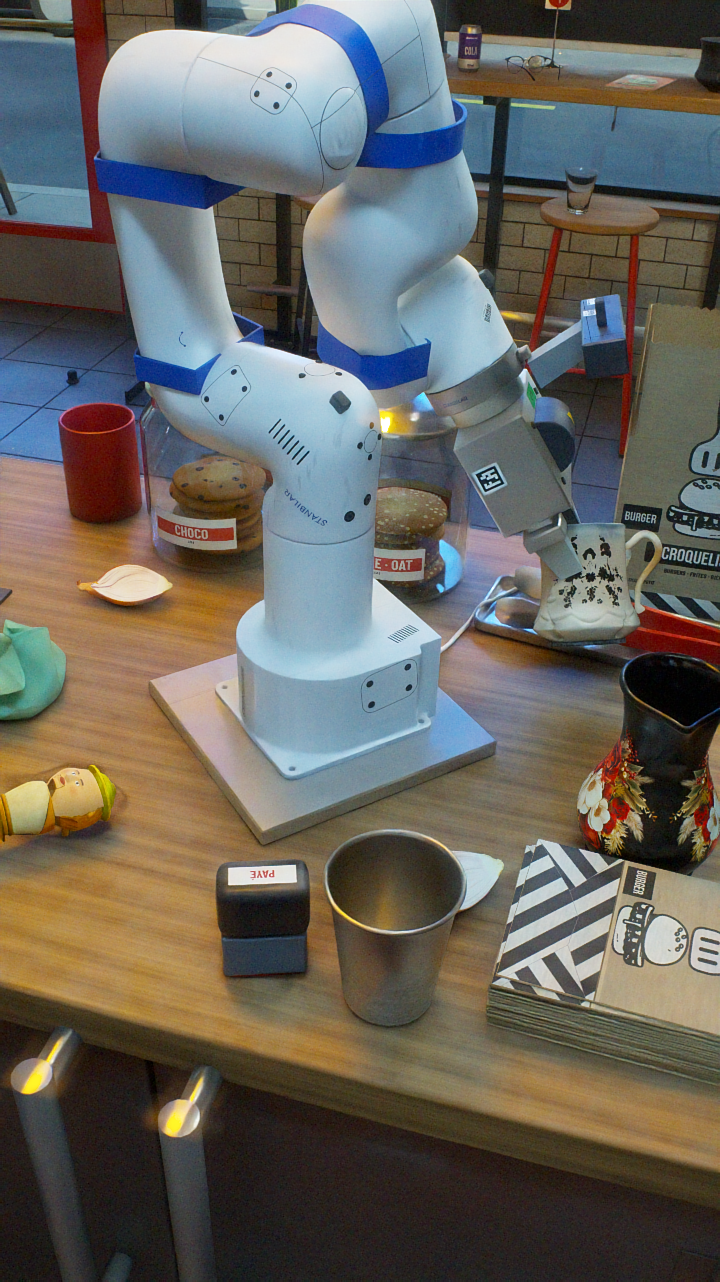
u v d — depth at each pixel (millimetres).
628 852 759
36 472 1286
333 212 747
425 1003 694
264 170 638
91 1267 805
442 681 984
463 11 3522
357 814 849
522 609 1035
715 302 3664
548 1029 682
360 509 792
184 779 876
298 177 635
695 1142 638
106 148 695
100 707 946
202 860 808
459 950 747
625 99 3167
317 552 798
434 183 733
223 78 627
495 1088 664
